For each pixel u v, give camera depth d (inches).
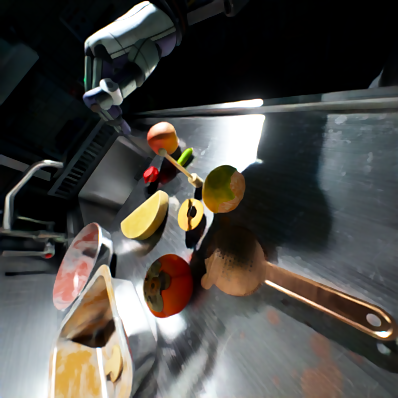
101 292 10.08
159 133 12.99
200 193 11.03
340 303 4.78
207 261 7.84
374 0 37.08
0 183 31.12
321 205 6.62
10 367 10.67
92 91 5.40
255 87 44.89
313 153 7.74
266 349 5.69
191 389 6.46
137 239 11.97
